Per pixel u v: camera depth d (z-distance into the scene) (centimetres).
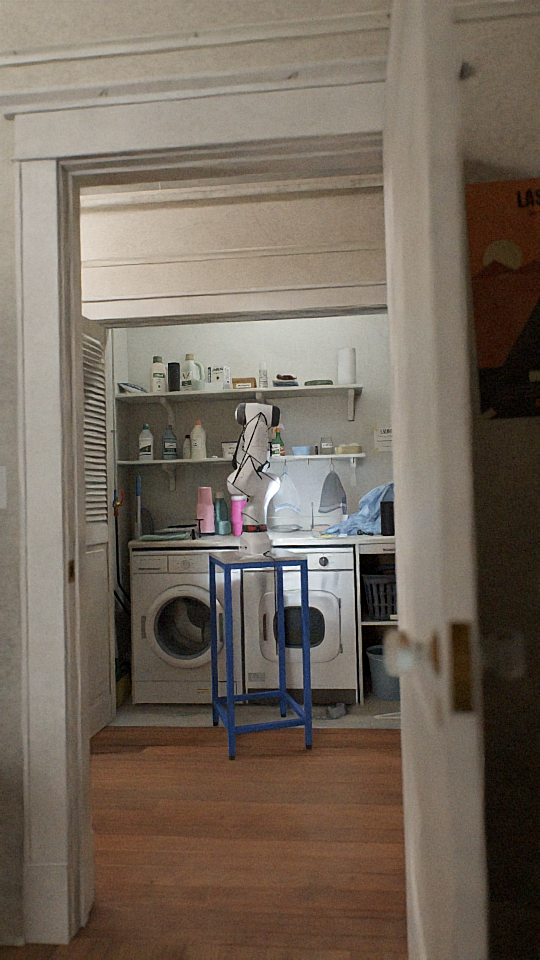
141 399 399.8
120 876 188.1
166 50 165.8
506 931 149.8
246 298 310.0
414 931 130.1
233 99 162.0
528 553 153.8
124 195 319.7
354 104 158.9
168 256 314.5
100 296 319.5
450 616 67.9
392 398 150.6
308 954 154.3
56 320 165.4
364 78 158.1
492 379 155.6
